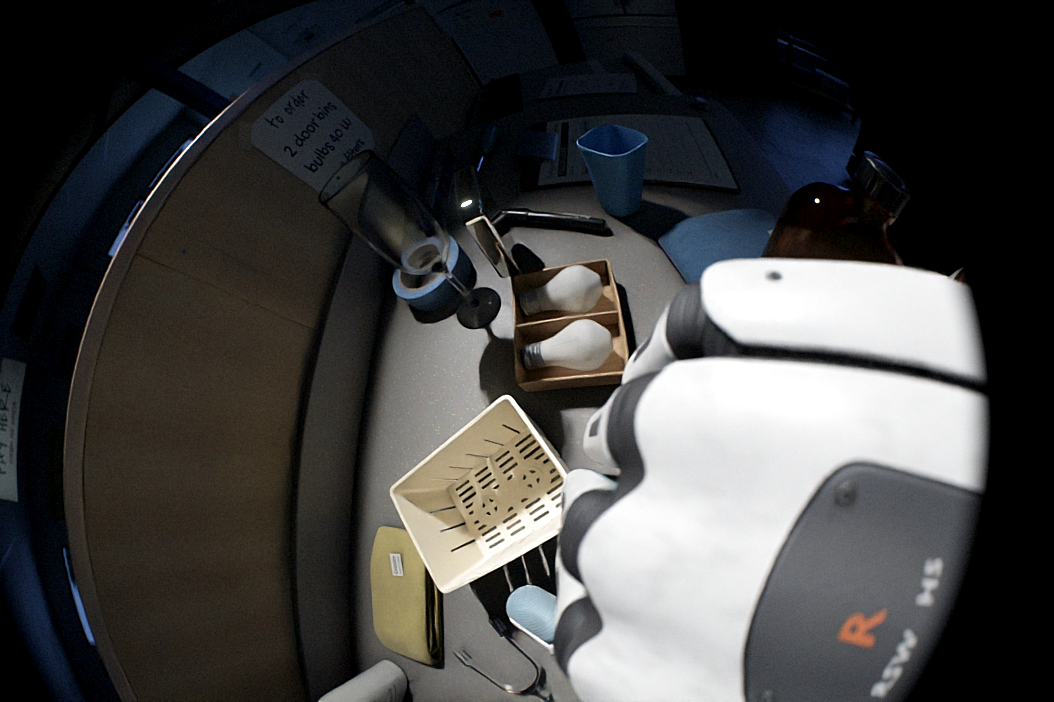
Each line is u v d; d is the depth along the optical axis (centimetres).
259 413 27.0
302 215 27.5
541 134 31.6
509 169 34.9
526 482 27.4
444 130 51.2
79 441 8.7
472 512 29.6
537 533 21.2
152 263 13.1
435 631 28.0
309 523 31.0
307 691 26.6
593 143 20.2
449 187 38.8
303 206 27.2
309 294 31.3
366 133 31.8
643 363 5.6
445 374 33.6
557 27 83.2
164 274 14.7
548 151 31.2
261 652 23.5
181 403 18.7
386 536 32.0
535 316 29.2
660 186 24.4
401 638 27.2
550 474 26.5
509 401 21.0
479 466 29.8
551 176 30.9
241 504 24.8
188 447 19.5
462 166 39.8
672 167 23.2
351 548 36.7
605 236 27.1
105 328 10.3
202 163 13.3
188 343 18.7
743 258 17.4
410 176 41.3
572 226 28.3
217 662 17.7
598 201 27.9
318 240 30.7
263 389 27.3
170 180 10.9
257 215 22.1
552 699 22.0
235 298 22.6
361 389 38.5
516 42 98.9
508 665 24.9
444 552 23.9
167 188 11.1
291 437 31.1
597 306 26.4
